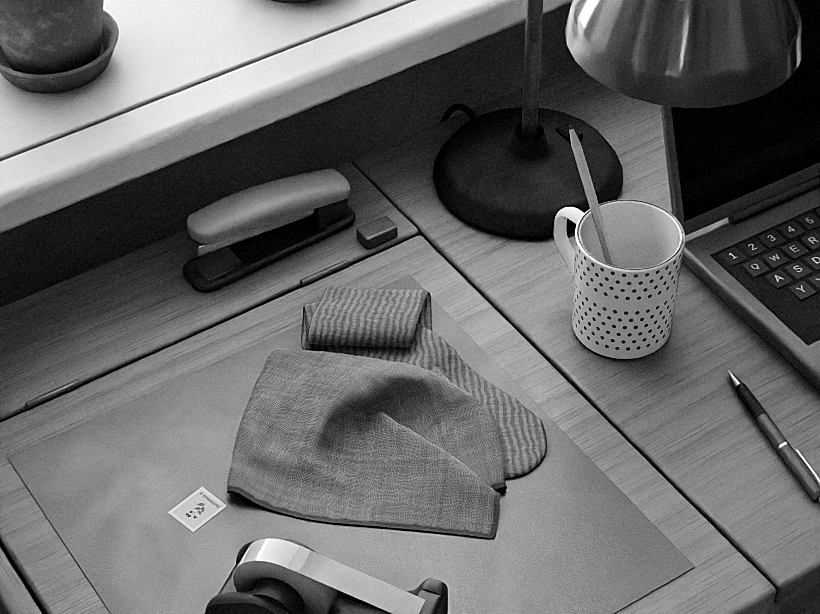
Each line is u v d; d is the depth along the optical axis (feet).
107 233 5.543
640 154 5.052
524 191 4.815
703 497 4.155
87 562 4.038
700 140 4.605
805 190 4.828
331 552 4.051
